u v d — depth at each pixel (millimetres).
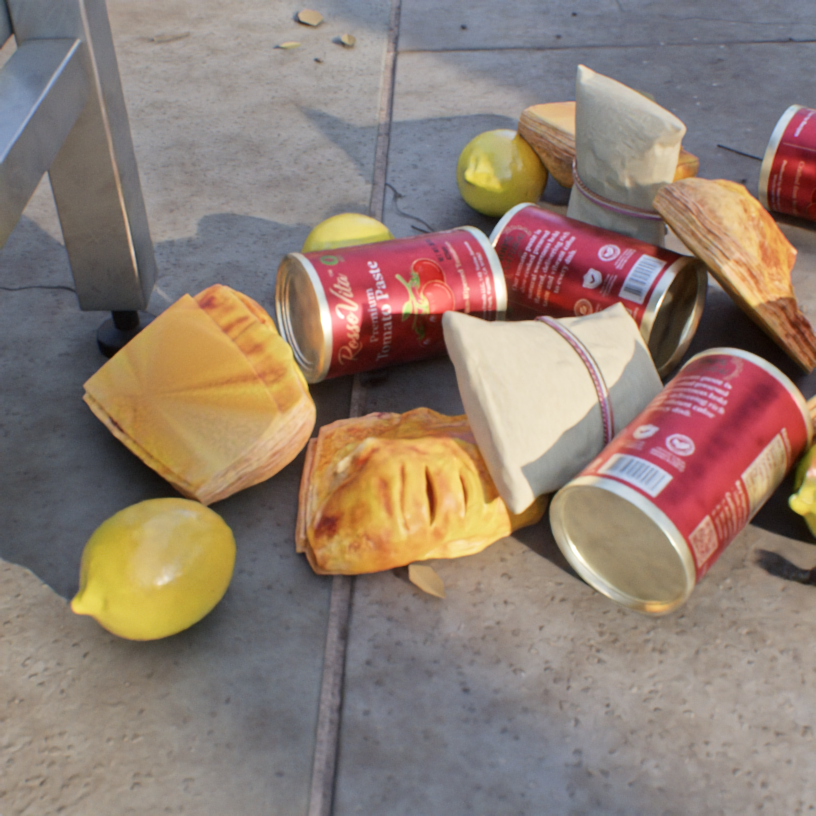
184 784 482
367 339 643
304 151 940
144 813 472
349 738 497
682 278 665
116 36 1156
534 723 500
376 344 648
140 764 490
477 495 568
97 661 535
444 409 671
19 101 536
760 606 547
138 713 511
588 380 579
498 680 518
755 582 559
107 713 511
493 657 528
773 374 555
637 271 652
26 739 502
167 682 524
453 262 664
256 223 850
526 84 1029
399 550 561
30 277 802
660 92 1006
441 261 662
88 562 513
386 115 996
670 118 679
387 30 1146
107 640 544
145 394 636
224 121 990
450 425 609
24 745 500
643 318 644
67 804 476
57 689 523
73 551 591
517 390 559
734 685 512
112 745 498
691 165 840
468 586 563
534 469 551
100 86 614
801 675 515
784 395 553
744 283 613
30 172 523
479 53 1089
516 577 567
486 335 569
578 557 557
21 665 534
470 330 570
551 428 560
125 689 521
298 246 822
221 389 624
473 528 571
